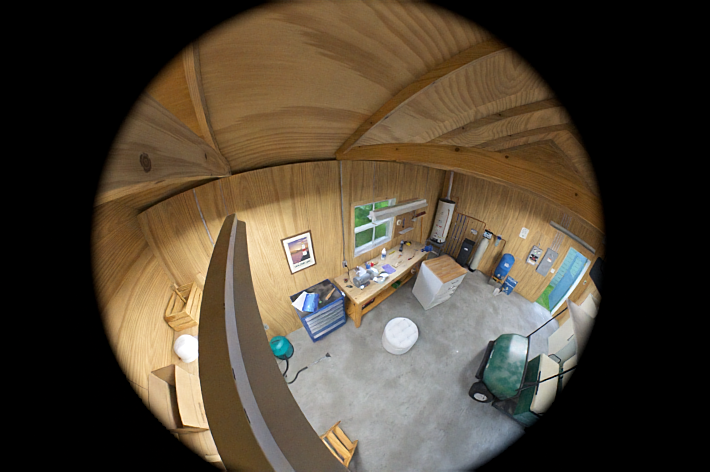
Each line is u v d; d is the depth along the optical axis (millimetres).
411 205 1817
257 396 125
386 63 400
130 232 367
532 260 1991
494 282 2886
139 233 484
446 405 1088
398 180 2406
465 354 1727
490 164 496
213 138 514
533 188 339
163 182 110
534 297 2008
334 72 442
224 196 1035
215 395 82
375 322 2601
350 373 1785
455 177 3399
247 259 477
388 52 321
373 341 2263
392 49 298
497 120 738
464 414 849
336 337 2351
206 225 1012
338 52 312
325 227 1919
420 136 1417
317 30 171
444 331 2233
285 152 1147
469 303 2672
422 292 2811
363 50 311
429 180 3110
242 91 361
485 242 3016
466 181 3172
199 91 191
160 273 716
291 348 1982
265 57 235
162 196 633
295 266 1867
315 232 1857
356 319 2352
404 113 927
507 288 2564
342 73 458
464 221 3585
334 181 1700
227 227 563
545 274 1660
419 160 847
